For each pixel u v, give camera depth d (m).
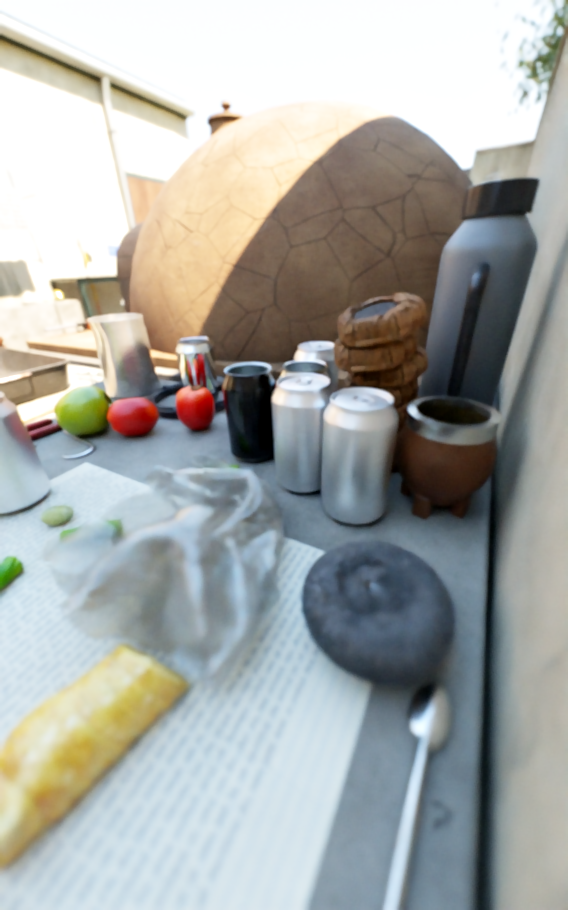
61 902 0.139
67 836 0.155
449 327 0.376
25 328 2.879
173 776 0.172
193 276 0.777
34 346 1.166
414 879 0.140
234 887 0.140
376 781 0.167
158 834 0.154
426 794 0.162
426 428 0.291
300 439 0.338
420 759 0.168
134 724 0.179
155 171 4.192
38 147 3.137
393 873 0.138
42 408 0.657
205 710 0.197
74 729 0.165
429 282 0.743
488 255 0.330
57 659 0.227
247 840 0.152
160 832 0.155
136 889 0.141
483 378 0.385
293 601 0.258
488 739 0.202
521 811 0.137
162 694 0.189
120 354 0.646
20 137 3.011
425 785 0.165
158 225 0.854
